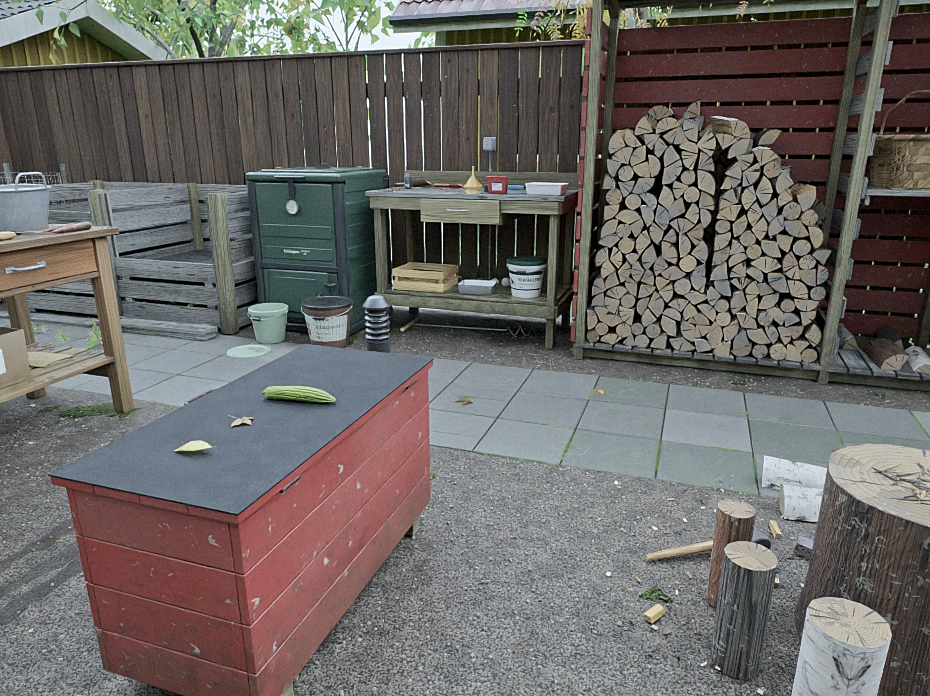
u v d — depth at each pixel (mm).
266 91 4702
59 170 5520
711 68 3688
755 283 3324
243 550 1206
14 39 6998
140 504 1253
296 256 4073
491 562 1928
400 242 4691
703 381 3382
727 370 3515
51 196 4936
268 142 4807
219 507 1177
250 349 3869
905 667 1412
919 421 2884
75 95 5249
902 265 3722
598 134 3757
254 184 4036
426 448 2045
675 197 3646
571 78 4010
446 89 4275
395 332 4235
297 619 1412
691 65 3716
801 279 3250
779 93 3616
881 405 3067
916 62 3381
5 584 1830
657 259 3451
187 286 4222
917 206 3557
